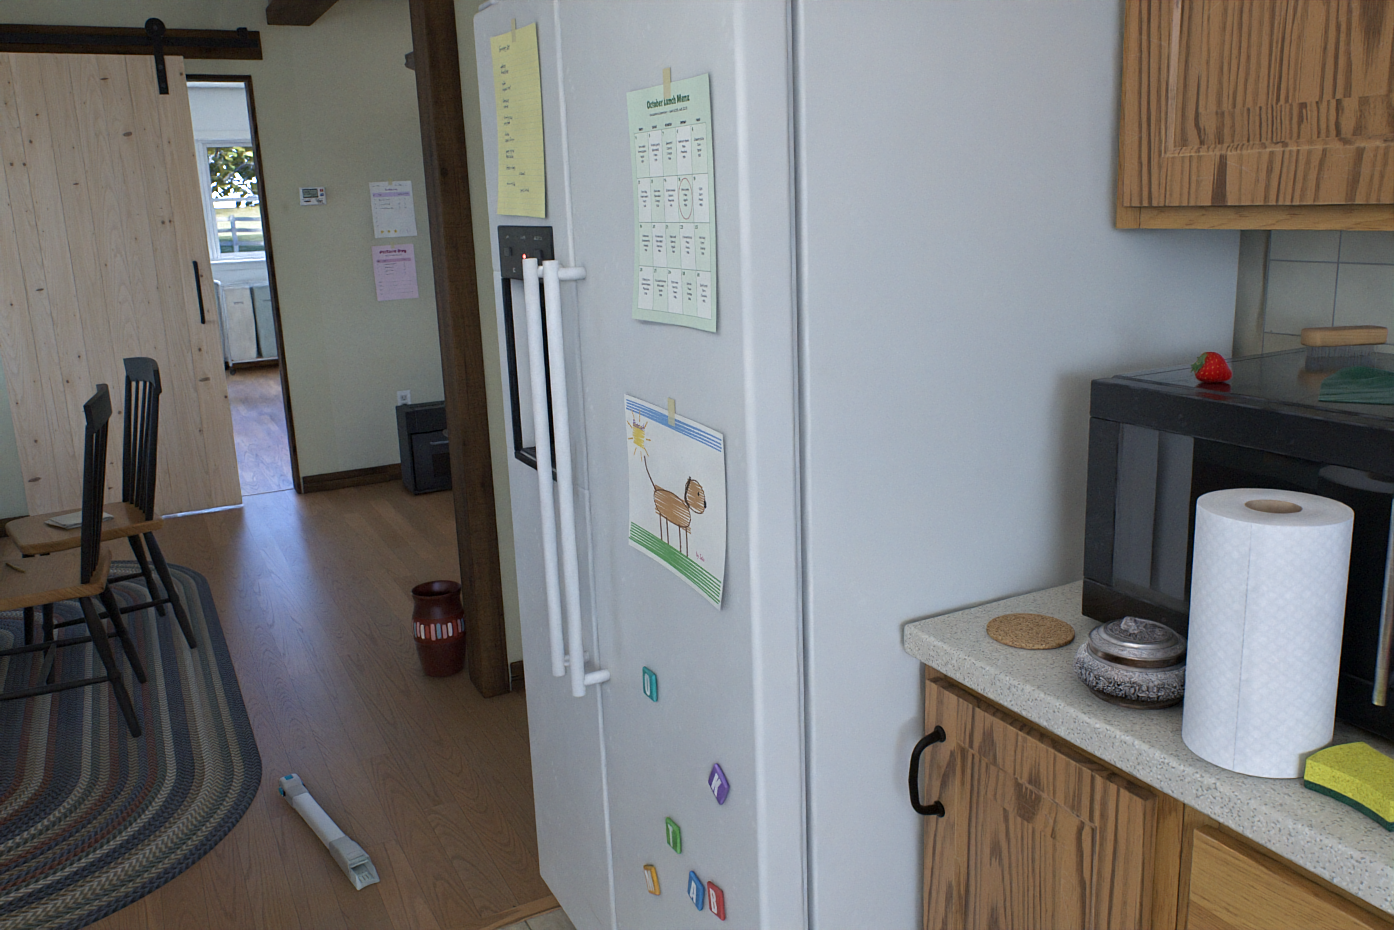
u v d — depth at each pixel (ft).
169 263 17.313
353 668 11.778
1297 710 3.180
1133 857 3.615
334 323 18.878
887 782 4.712
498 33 5.888
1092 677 3.717
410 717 10.599
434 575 14.636
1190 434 3.813
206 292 17.628
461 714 10.620
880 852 4.767
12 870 8.318
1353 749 3.202
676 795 5.159
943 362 4.442
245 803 9.136
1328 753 3.185
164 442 17.740
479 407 10.360
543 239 5.674
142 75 16.691
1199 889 3.393
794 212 4.047
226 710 10.857
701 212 4.158
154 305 17.322
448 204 9.892
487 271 10.230
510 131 5.912
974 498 4.649
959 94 4.242
